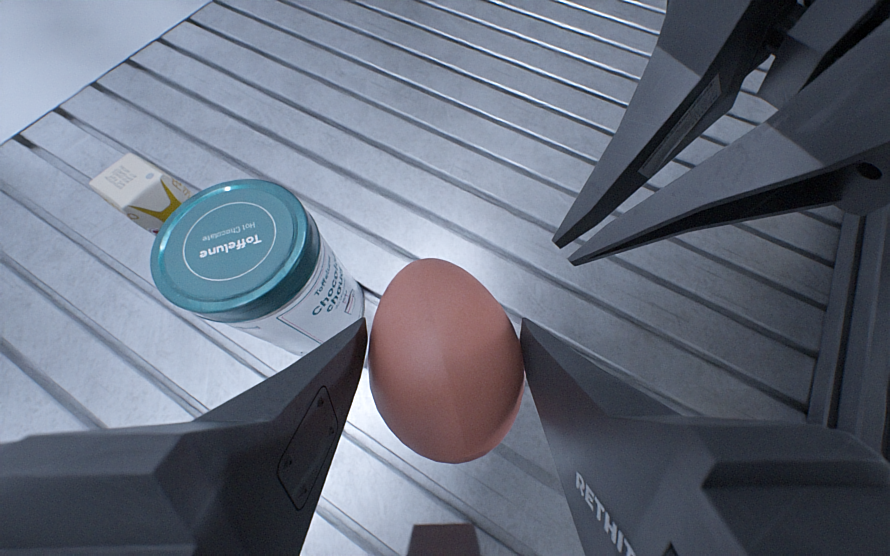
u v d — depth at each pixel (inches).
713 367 11.32
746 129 15.44
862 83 2.58
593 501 3.14
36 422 10.63
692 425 2.03
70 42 15.40
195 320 12.41
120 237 13.23
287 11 18.86
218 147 15.01
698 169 3.44
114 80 16.69
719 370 11.28
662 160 4.48
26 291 12.34
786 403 11.30
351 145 15.06
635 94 3.78
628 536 2.66
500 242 13.15
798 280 12.53
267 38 17.95
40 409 10.78
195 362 11.35
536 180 14.80
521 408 10.79
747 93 16.63
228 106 16.00
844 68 2.63
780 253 12.96
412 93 16.34
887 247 11.26
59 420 10.65
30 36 14.36
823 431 2.01
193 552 1.97
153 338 11.67
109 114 15.79
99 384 11.07
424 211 13.91
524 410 10.77
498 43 17.80
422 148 15.00
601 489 2.99
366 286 12.44
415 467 10.15
